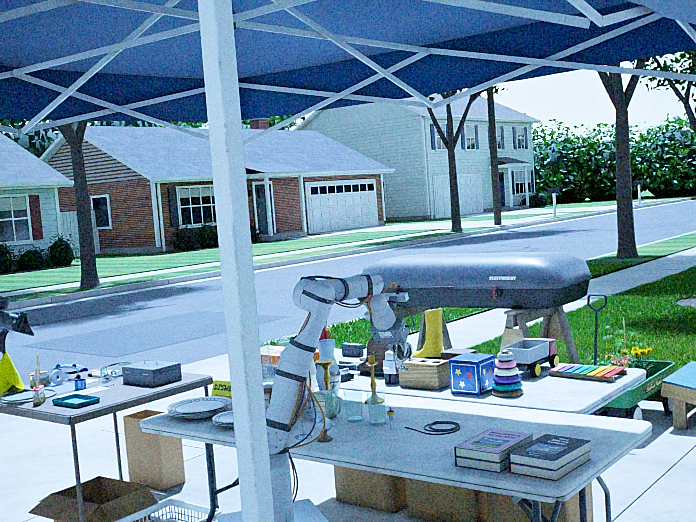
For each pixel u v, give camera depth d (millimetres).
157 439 4842
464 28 3465
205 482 4960
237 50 3958
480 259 5971
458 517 4039
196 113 4226
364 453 2811
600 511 4097
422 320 6905
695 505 4085
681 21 2439
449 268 6056
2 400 4179
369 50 3790
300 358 2439
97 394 4159
